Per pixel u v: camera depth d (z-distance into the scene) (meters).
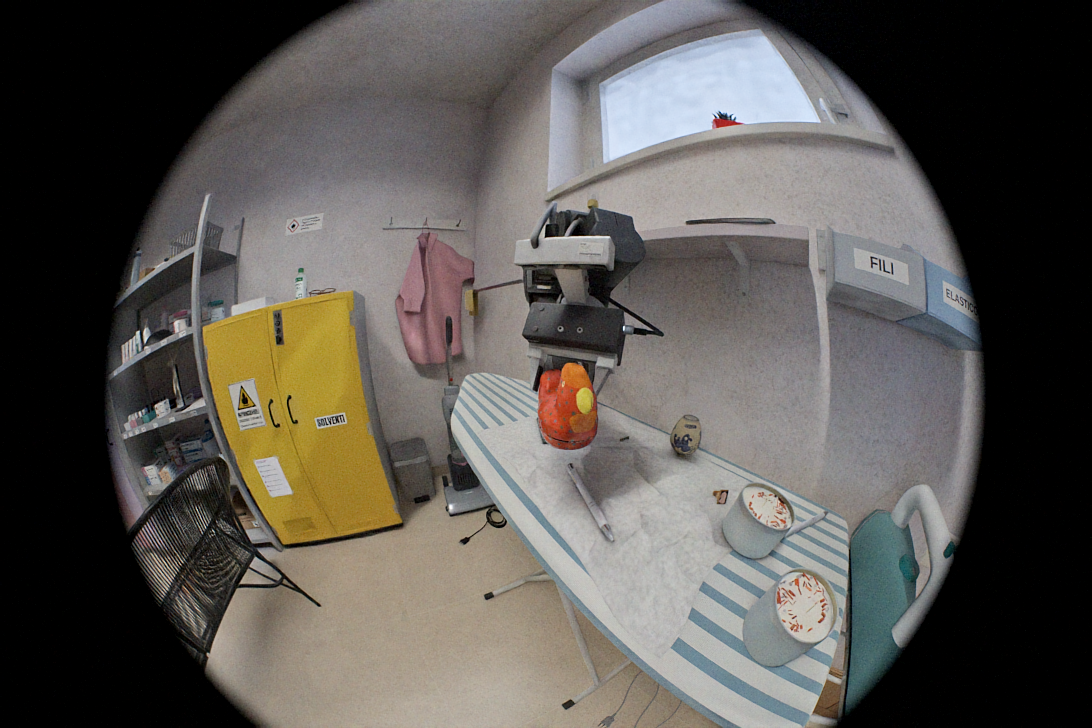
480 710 0.348
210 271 0.365
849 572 0.087
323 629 0.440
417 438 1.440
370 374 1.173
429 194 1.059
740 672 0.064
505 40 0.324
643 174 0.409
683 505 0.266
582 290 0.240
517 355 1.063
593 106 0.557
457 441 0.431
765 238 0.196
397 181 0.921
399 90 0.541
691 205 0.352
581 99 0.579
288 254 0.716
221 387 0.429
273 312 0.541
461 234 1.263
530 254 0.204
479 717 0.319
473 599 0.818
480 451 0.384
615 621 0.141
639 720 0.287
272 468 0.645
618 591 0.167
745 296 0.322
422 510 1.301
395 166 0.869
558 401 0.226
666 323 0.480
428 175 1.002
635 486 0.309
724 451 0.407
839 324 0.190
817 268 0.198
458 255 1.276
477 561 1.020
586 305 0.258
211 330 0.344
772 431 0.320
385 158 0.809
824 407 0.232
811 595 0.074
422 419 1.484
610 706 0.368
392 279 1.137
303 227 0.711
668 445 0.410
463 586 0.874
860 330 0.157
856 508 0.160
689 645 0.105
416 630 0.617
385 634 0.553
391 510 1.060
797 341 0.262
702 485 0.299
